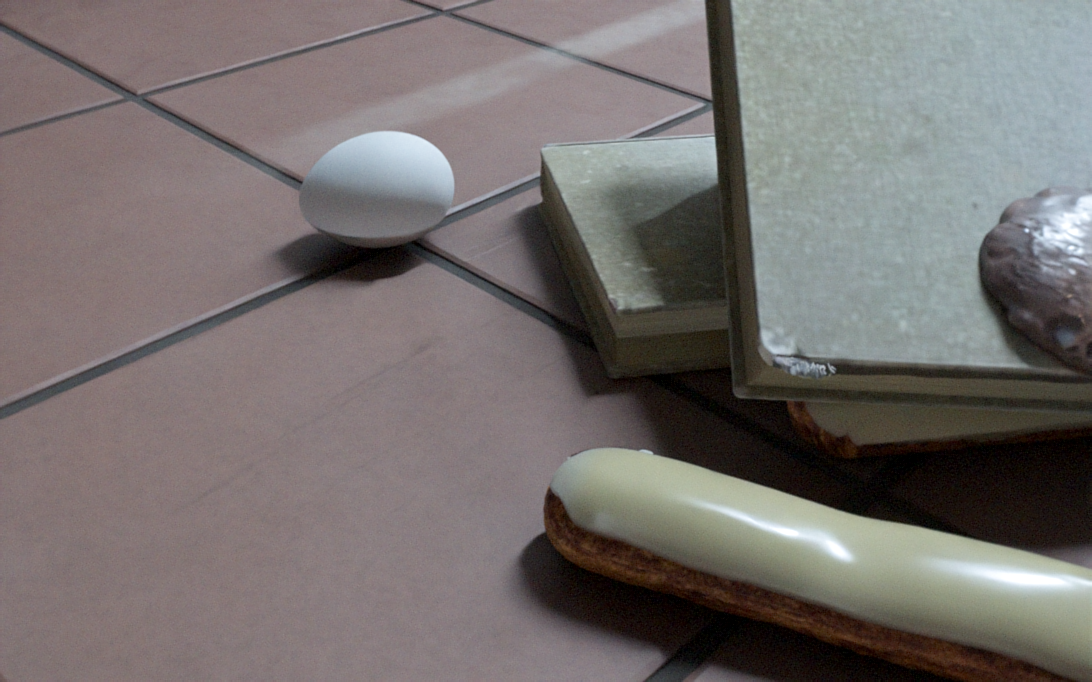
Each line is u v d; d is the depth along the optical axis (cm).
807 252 27.5
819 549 23.7
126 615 25.2
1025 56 31.2
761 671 24.2
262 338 34.9
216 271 38.3
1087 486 29.6
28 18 61.1
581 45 59.0
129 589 25.9
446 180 38.1
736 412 32.3
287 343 34.7
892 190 28.6
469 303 36.9
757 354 28.0
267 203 42.7
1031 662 22.0
